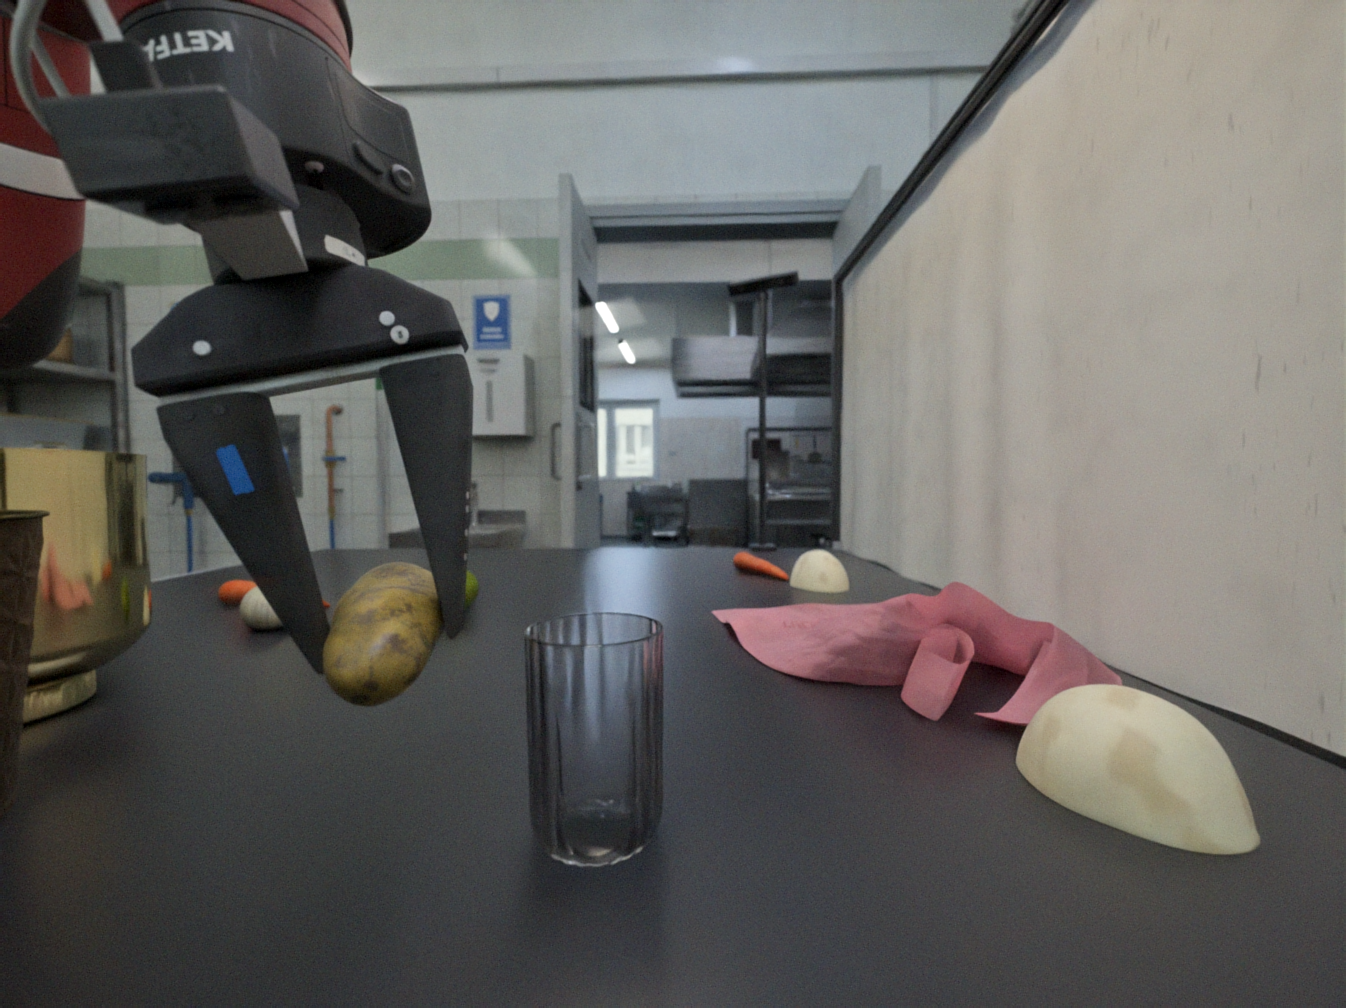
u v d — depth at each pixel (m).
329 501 2.260
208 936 0.219
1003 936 0.218
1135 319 0.509
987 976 0.201
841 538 1.448
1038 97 0.651
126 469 0.448
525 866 0.259
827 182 2.201
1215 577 0.437
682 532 7.370
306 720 0.417
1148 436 0.495
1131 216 0.515
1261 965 0.205
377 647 0.214
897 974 0.201
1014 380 0.691
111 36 0.158
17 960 0.209
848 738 0.385
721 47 2.197
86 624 0.415
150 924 0.226
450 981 0.199
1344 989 0.195
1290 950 0.211
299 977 0.201
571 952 0.211
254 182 0.162
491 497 2.301
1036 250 0.657
